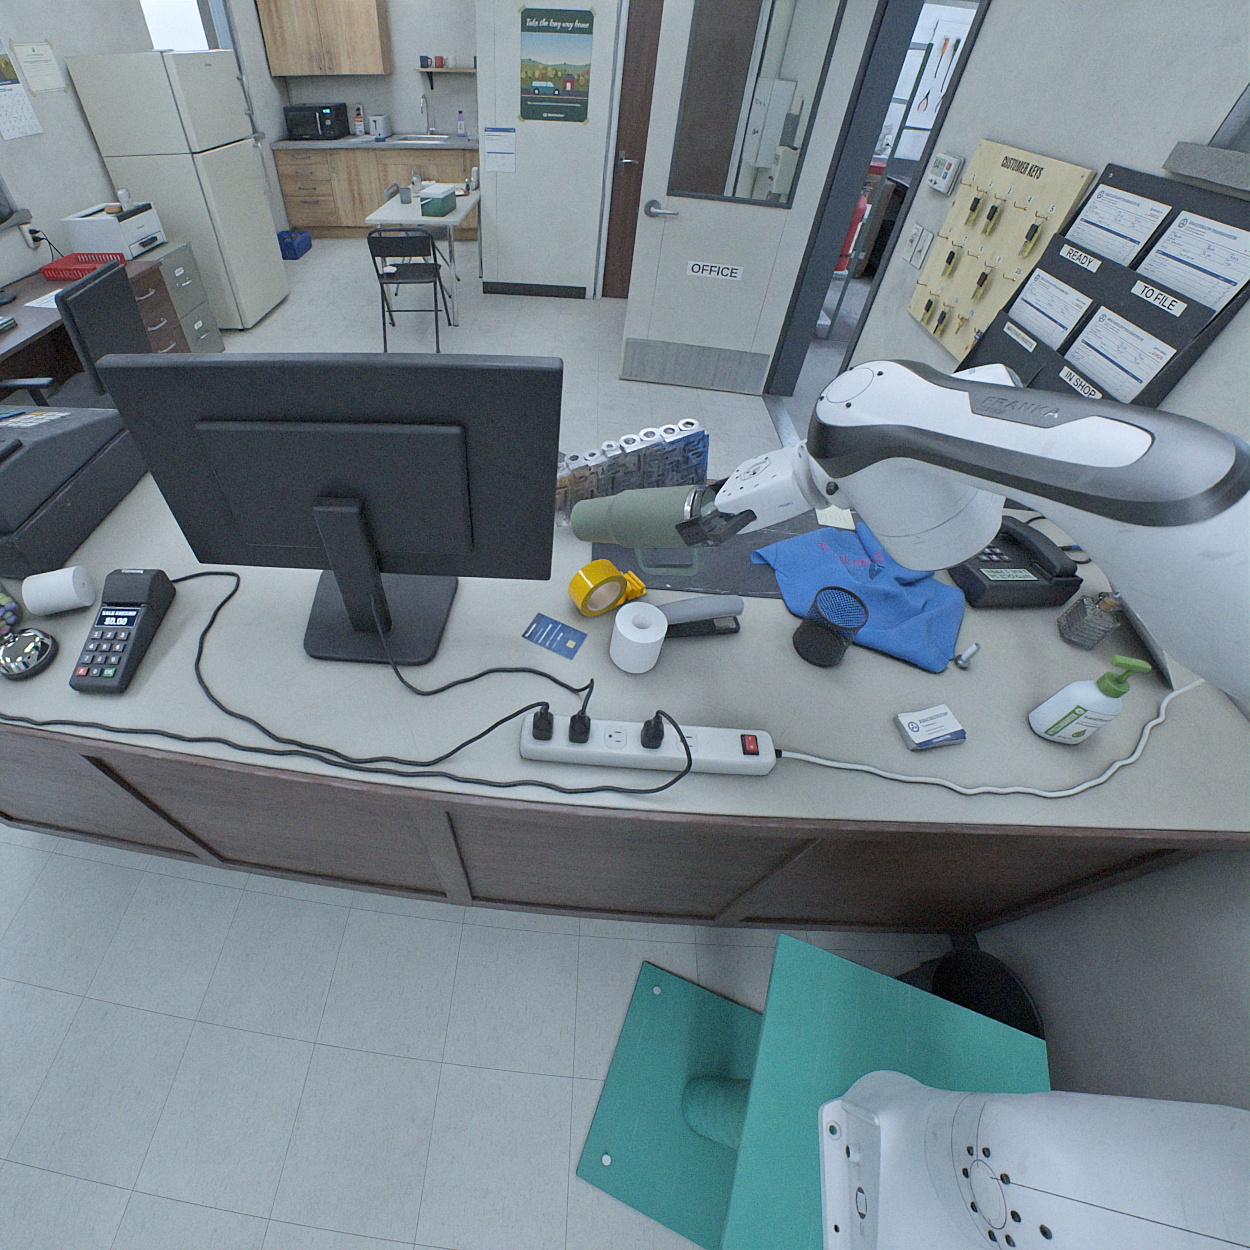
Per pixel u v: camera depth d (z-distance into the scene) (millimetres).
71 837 1343
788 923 1242
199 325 3356
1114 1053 891
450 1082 1136
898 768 712
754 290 2926
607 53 3228
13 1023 1146
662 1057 1170
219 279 3579
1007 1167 280
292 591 904
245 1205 971
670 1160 1040
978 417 297
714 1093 951
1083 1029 957
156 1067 1116
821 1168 503
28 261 2742
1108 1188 250
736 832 681
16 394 2775
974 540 387
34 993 1191
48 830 1324
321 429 609
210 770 698
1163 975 835
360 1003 1236
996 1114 305
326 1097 1104
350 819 946
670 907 1214
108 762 897
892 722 762
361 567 731
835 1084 554
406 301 4284
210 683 775
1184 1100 771
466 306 4220
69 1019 1163
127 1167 995
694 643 857
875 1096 512
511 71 3337
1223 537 203
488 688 792
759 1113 538
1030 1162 274
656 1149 1053
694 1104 1028
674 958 1328
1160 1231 230
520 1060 1170
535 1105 1112
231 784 891
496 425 618
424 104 5043
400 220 3395
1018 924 1148
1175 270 907
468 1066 1159
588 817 674
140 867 1417
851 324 4342
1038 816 662
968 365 1409
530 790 689
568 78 3340
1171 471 215
